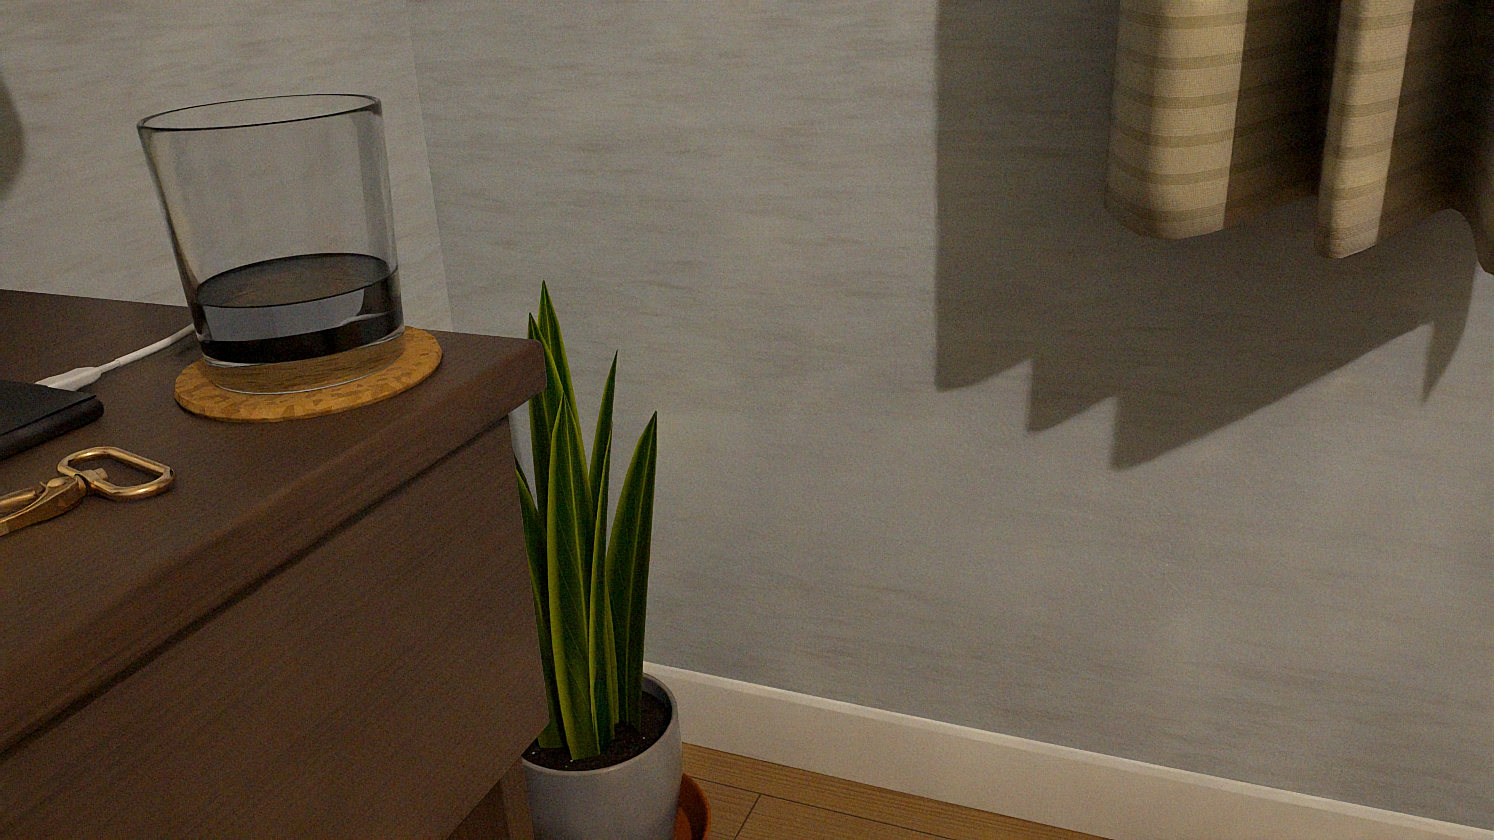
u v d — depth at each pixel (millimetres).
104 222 746
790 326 963
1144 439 884
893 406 954
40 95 696
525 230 1027
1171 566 913
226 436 385
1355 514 844
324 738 386
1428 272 769
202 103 807
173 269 799
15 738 270
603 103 953
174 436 387
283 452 370
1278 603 891
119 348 478
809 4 860
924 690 1045
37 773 289
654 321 1011
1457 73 663
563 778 917
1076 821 1024
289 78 878
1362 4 563
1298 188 732
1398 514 833
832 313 944
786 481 1019
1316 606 880
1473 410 789
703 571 1090
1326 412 826
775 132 906
